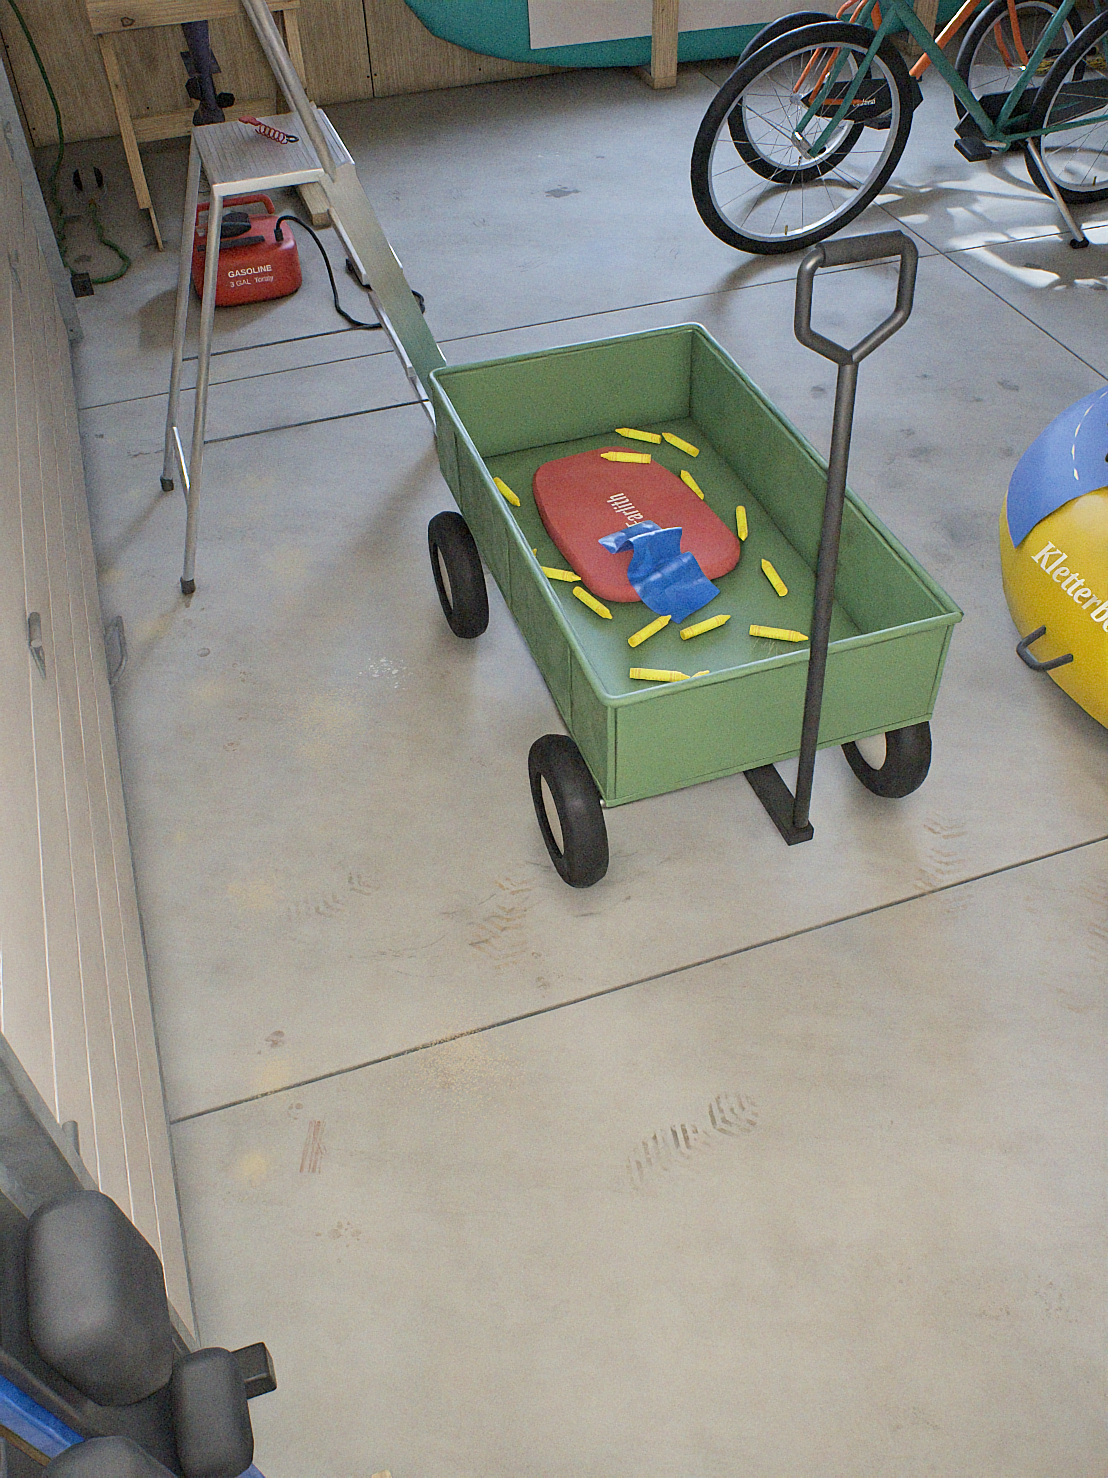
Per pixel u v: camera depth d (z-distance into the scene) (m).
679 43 4.738
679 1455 1.438
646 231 3.811
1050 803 2.136
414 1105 1.764
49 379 2.609
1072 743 2.235
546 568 2.136
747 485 2.312
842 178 4.088
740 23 4.754
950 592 2.545
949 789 2.164
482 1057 1.816
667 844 2.092
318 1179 1.688
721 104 3.226
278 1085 1.789
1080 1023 1.831
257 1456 1.446
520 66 4.830
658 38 4.604
